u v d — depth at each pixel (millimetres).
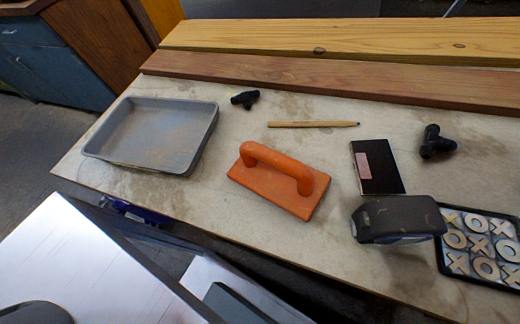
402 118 344
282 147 354
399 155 311
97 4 1231
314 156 334
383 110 359
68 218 353
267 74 434
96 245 319
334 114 373
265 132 377
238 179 316
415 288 227
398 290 228
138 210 977
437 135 295
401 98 349
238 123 400
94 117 1921
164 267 1115
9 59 1509
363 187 286
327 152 334
